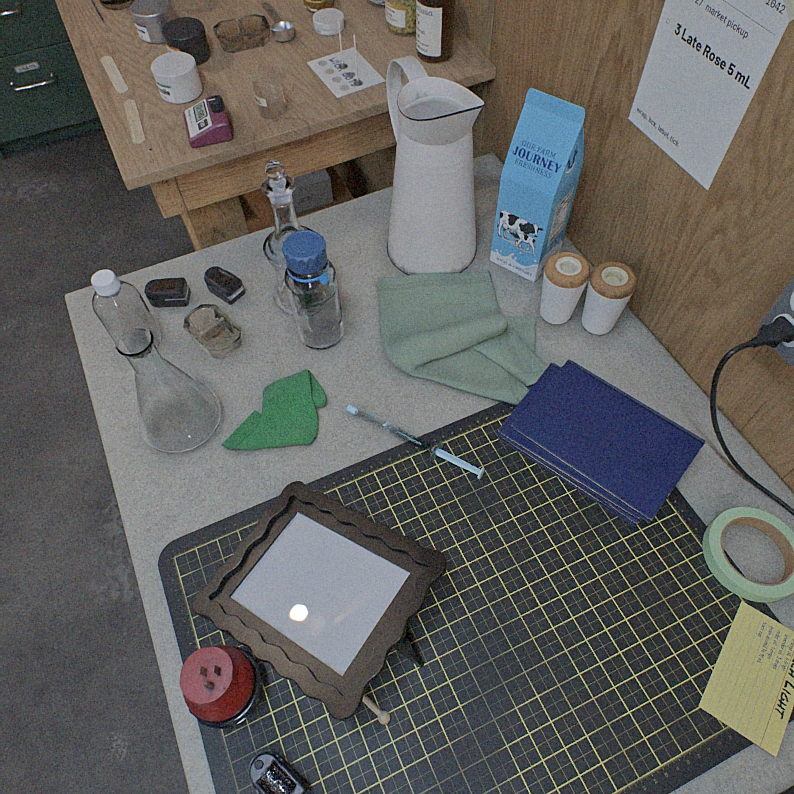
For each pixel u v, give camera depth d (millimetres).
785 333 627
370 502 789
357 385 884
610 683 675
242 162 1004
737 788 626
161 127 973
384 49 1073
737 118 663
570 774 632
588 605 717
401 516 778
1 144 2338
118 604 1487
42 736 1347
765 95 627
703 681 674
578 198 967
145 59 1070
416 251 949
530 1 900
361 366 901
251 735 656
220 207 1095
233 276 957
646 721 656
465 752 644
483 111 1132
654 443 775
